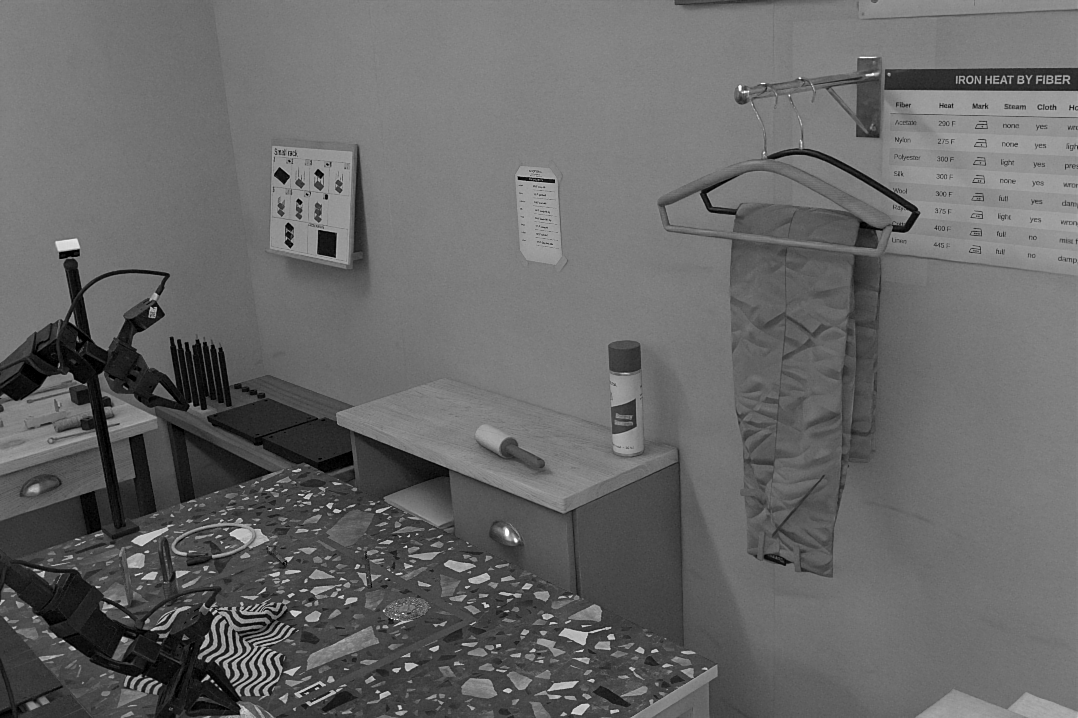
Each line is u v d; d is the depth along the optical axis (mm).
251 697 1770
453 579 2101
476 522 2431
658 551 2395
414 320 3004
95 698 1795
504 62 2494
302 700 1752
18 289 3157
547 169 2473
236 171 3535
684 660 1791
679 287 2273
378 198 2989
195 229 3480
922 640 2045
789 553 1896
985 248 1768
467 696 1735
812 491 1820
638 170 2278
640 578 2371
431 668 1816
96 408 2309
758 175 2062
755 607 2335
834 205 1958
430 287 2913
